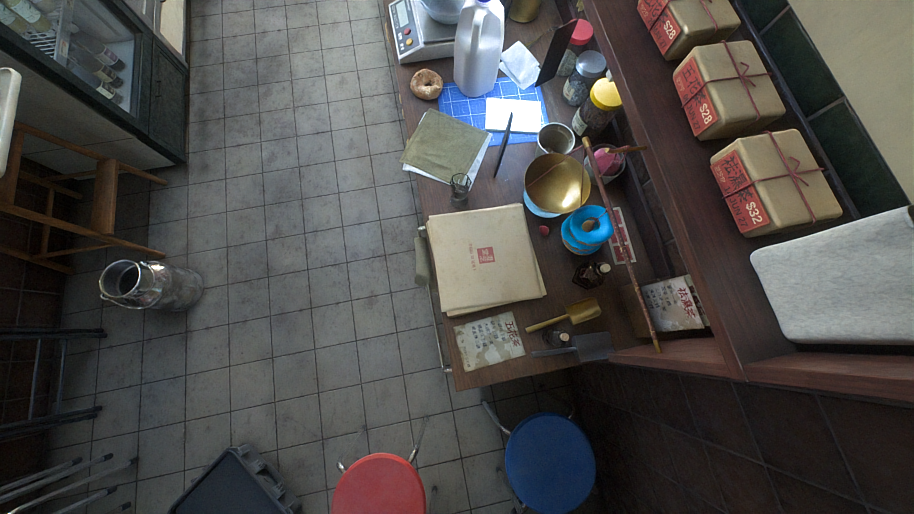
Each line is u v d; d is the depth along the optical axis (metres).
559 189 0.734
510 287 0.761
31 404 1.256
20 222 1.477
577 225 0.722
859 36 0.388
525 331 0.756
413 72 0.942
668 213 0.447
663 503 0.974
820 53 0.426
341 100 1.925
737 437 0.667
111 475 1.400
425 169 0.857
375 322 1.592
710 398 0.719
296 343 1.558
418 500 1.014
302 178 1.787
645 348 0.652
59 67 1.175
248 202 1.743
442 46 0.909
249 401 1.488
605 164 0.799
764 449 0.611
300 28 2.060
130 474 1.402
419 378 1.529
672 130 0.463
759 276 0.405
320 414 1.480
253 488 1.294
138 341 1.546
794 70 0.457
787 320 0.380
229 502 1.280
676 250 0.737
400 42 0.929
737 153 0.405
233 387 1.502
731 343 0.387
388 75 1.979
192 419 1.463
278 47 2.017
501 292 0.757
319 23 2.073
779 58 0.472
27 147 1.444
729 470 0.703
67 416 1.342
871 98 0.387
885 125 0.380
